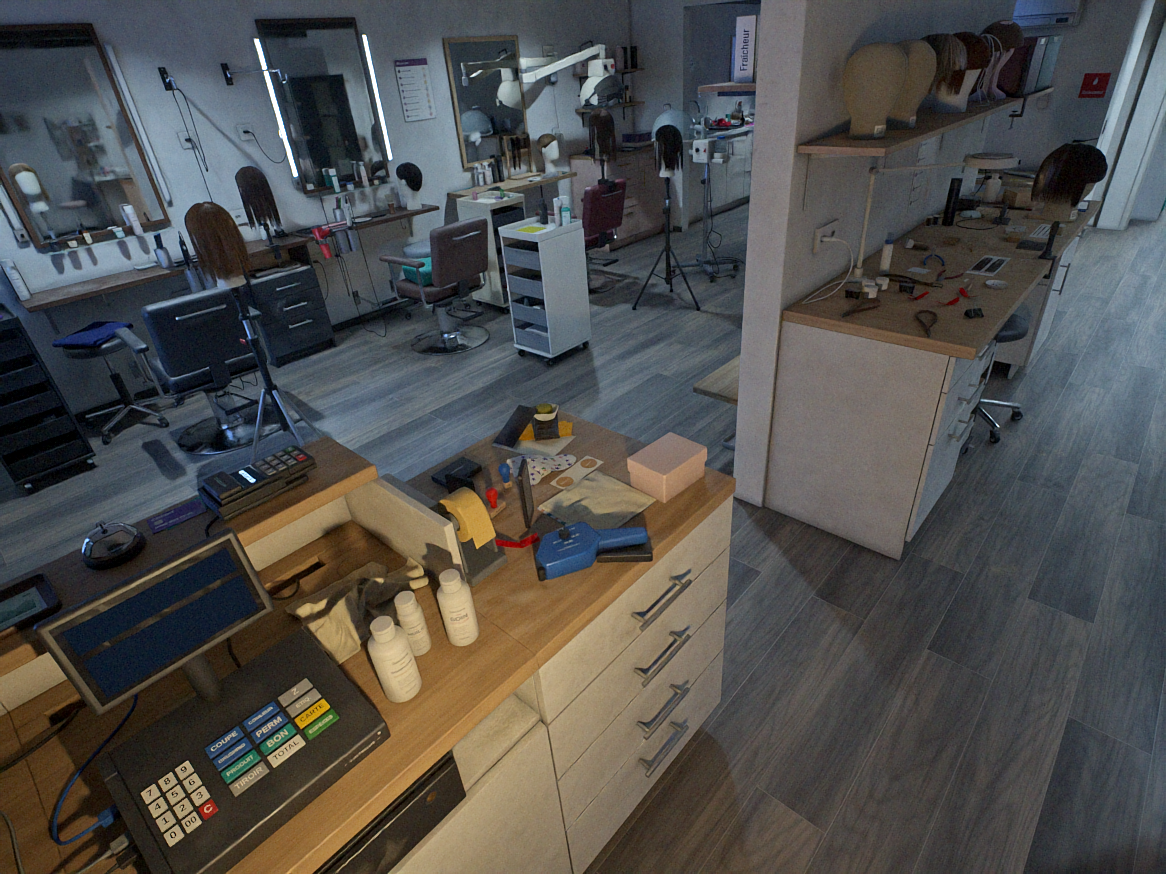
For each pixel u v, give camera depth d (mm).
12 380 3059
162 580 802
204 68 3843
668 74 6298
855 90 1973
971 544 2489
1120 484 2747
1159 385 3460
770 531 2633
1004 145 4755
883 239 2883
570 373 4067
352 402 3911
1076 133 4451
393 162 4930
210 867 761
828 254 2469
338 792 863
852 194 2466
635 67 6358
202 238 2458
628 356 4236
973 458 2984
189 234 2493
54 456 3279
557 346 4133
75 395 3863
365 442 3479
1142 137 5660
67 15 3324
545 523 1336
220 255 2495
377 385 4099
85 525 2978
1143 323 4172
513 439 1614
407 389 4019
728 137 7242
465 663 1037
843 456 2402
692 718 1719
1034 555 2414
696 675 1641
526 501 1297
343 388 4093
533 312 4059
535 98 5748
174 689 1028
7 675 992
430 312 5250
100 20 3426
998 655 2041
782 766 1775
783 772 1760
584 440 1614
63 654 738
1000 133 4740
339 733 895
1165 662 1976
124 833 802
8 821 850
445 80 5042
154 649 804
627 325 4717
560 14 5668
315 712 913
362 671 1036
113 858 805
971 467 2924
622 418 3524
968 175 3619
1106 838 1561
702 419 3459
